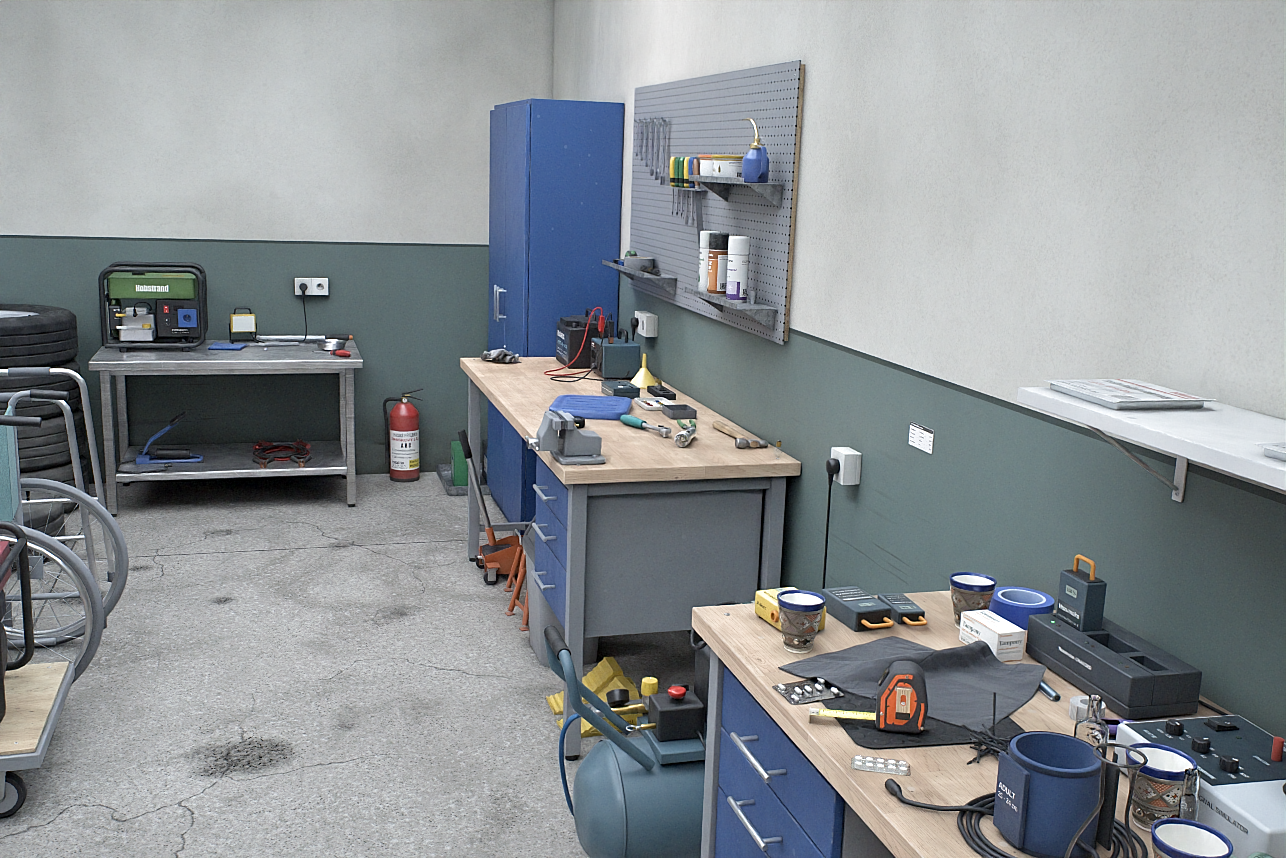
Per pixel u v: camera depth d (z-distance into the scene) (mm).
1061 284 2433
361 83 6449
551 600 3855
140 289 6012
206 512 6065
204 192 6357
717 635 2284
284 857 3139
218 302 6486
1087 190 2350
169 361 5815
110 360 5781
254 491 6464
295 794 3444
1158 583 2190
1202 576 2087
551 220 5376
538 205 5347
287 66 6338
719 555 3721
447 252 6749
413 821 3324
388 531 5857
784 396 3764
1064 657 2127
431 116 6577
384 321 6736
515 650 4493
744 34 4003
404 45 6467
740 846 2316
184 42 6189
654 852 2822
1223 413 1943
